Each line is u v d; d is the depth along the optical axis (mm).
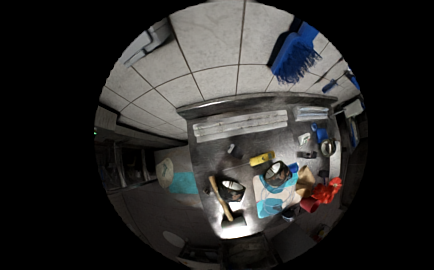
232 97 322
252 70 212
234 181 370
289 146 397
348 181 911
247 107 405
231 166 381
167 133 580
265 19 60
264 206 346
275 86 297
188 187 723
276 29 80
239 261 574
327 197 243
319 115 410
